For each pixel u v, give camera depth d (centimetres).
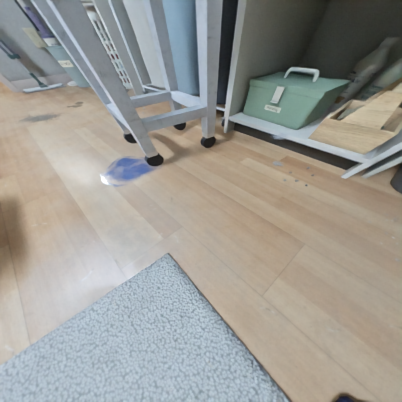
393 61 49.1
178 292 28.7
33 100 111.8
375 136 37.3
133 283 29.9
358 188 45.3
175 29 56.3
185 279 30.1
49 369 22.7
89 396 20.9
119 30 74.2
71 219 40.9
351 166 48.7
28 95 120.9
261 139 64.9
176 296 28.3
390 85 42.2
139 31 69.1
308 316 26.1
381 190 44.5
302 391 20.9
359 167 42.9
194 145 64.0
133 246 35.4
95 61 24.4
